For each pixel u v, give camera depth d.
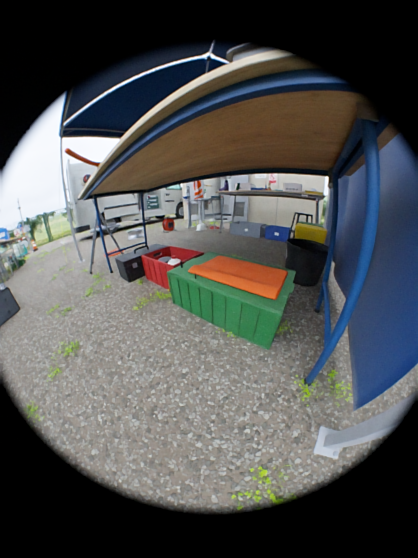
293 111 0.167
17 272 1.600
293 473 0.153
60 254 2.371
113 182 0.708
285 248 1.872
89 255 1.975
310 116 0.167
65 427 0.201
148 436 0.268
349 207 0.727
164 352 0.565
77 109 0.668
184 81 1.007
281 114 0.188
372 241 0.174
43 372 0.343
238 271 0.727
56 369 0.378
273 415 0.326
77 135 0.991
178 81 0.980
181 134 0.303
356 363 0.322
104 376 0.426
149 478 0.154
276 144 0.351
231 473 0.184
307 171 0.554
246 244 2.028
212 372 0.487
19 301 0.774
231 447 0.253
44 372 0.345
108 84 0.577
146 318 0.751
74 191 2.627
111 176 0.576
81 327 0.642
